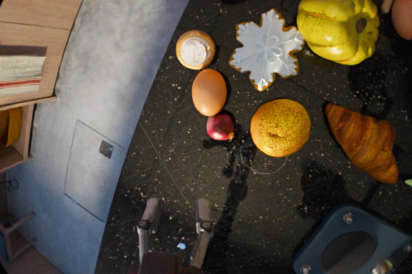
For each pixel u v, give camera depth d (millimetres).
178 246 392
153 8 1182
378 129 251
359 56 218
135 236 407
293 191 332
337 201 322
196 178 355
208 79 281
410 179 280
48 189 1648
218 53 310
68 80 1382
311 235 337
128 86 1308
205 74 284
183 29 311
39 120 1511
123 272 441
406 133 280
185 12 305
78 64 1344
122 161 1427
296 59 287
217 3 294
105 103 1361
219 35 304
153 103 342
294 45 282
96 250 1684
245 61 298
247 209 351
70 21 1208
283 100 289
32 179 1676
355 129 257
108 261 443
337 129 273
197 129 338
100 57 1303
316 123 305
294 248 352
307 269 329
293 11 279
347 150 271
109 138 1409
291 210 339
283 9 281
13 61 888
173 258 135
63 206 1648
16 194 1803
